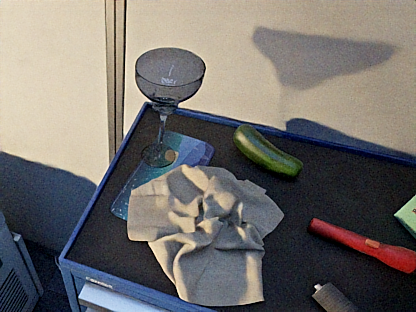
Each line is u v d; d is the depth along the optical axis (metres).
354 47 0.587
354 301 0.536
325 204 0.642
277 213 0.619
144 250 0.596
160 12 0.659
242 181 0.652
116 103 0.856
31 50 0.834
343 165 0.696
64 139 1.033
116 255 0.592
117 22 0.700
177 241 0.569
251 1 0.591
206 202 0.615
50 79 0.880
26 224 1.562
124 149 0.740
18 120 1.044
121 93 0.828
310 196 0.654
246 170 0.695
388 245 0.556
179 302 0.531
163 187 0.655
